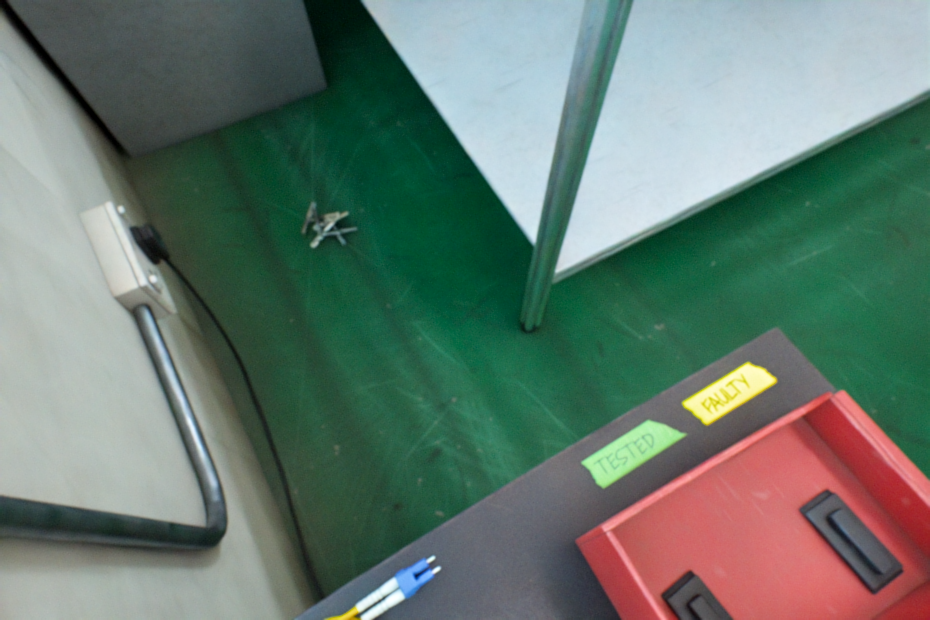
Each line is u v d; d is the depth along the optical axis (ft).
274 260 4.039
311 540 3.263
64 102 3.622
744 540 1.125
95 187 3.192
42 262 1.986
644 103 3.681
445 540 1.129
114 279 2.499
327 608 1.081
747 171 3.452
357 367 3.701
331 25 5.034
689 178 3.431
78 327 1.974
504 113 3.646
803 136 3.561
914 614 1.001
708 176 3.437
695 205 3.383
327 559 3.222
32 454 1.368
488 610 1.080
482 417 3.564
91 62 3.741
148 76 3.970
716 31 3.944
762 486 1.168
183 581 1.762
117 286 2.485
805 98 3.689
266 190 4.295
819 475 1.179
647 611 0.899
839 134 3.603
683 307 3.903
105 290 2.428
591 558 1.074
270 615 2.349
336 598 1.088
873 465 1.119
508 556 1.118
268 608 2.365
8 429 1.333
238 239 4.109
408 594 1.063
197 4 3.768
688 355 3.754
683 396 1.258
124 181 4.031
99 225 2.613
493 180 3.423
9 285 1.688
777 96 3.698
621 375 3.691
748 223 4.195
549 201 2.602
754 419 1.239
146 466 1.910
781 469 1.182
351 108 4.647
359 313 3.867
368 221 4.188
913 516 1.096
